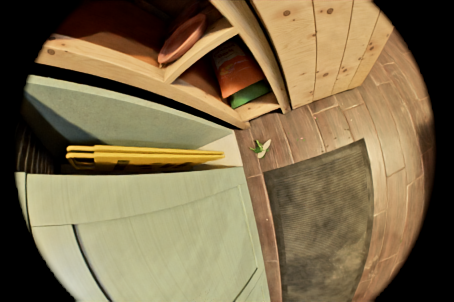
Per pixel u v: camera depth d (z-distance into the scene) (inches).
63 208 2.05
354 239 10.82
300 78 10.58
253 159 24.91
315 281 12.51
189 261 7.68
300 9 2.99
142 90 32.64
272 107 18.96
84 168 8.69
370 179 11.33
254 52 7.86
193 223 9.95
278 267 18.91
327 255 13.39
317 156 18.17
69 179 2.90
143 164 13.79
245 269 12.78
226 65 15.64
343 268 9.81
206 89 17.92
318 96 14.75
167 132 15.26
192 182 11.29
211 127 17.43
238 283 10.42
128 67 5.93
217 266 9.61
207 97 14.45
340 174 15.31
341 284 8.01
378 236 7.17
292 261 17.38
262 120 24.23
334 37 4.33
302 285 13.89
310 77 10.32
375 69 8.48
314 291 11.34
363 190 12.01
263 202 23.13
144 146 17.26
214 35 6.17
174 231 8.12
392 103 7.32
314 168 18.26
